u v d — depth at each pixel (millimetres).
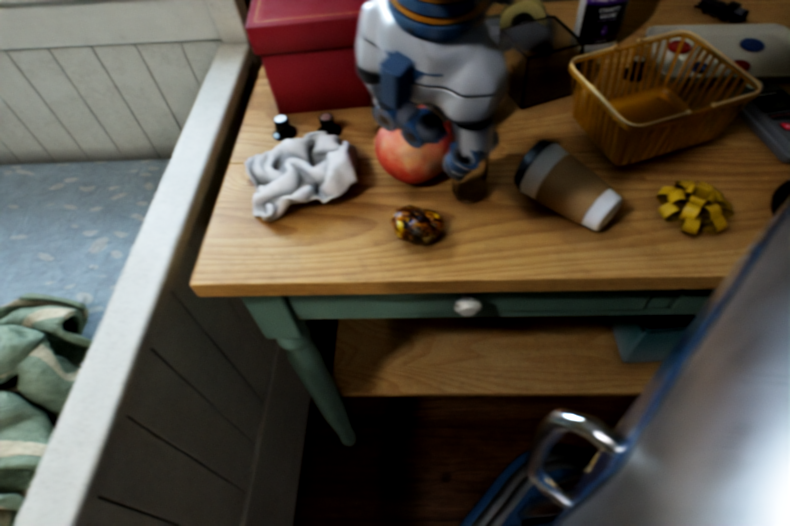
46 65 880
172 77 895
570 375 1020
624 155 610
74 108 955
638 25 780
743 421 94
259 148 665
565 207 531
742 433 92
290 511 1044
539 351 1055
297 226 580
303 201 567
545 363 1038
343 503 1107
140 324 515
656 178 590
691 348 164
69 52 859
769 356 102
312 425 1213
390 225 573
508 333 1083
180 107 948
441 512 1084
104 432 452
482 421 1193
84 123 983
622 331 1011
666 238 539
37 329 699
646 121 644
